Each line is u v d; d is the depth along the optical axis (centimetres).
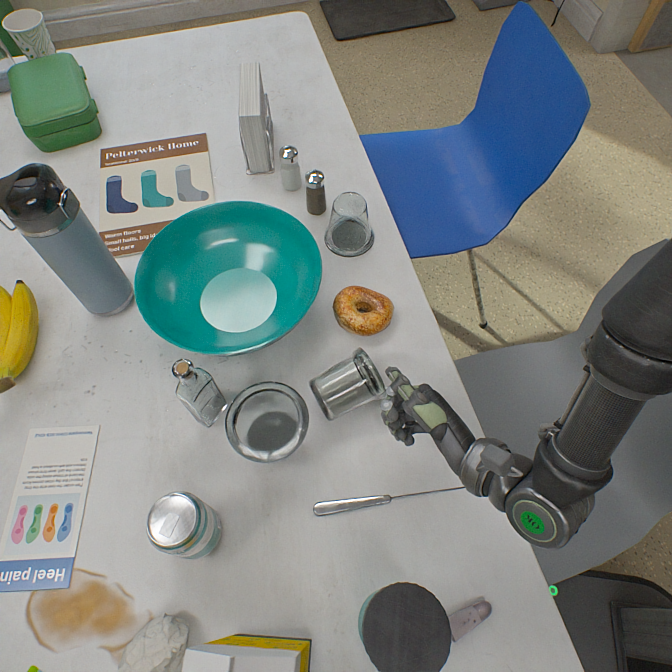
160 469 67.8
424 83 222.6
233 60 111.6
